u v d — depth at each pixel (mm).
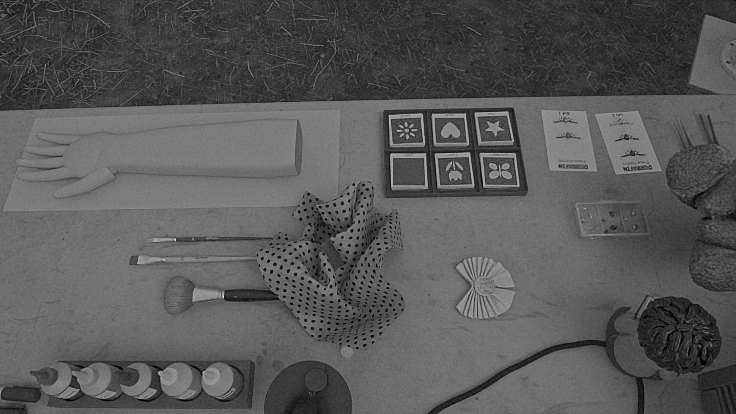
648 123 774
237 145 713
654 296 651
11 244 708
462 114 780
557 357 619
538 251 683
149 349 636
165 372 527
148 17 1946
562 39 1839
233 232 708
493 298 653
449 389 606
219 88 1774
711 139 748
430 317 646
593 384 604
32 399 597
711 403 564
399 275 673
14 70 1843
